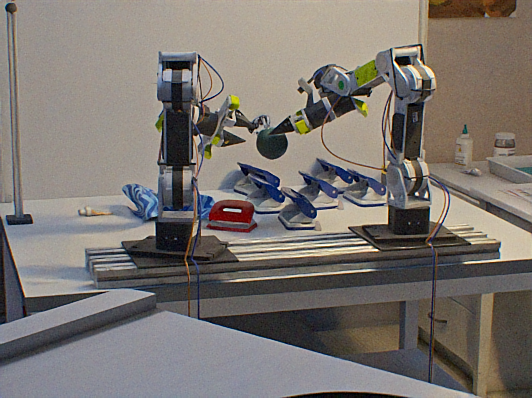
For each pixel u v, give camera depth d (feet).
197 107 8.704
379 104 10.853
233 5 10.273
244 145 10.576
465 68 13.950
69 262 8.230
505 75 14.117
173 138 7.848
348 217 9.595
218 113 8.758
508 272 8.379
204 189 10.560
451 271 8.248
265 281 7.872
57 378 4.509
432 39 13.751
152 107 10.268
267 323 9.772
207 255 7.752
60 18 9.885
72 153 10.159
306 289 7.968
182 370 4.604
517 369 12.283
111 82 10.121
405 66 8.294
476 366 11.810
